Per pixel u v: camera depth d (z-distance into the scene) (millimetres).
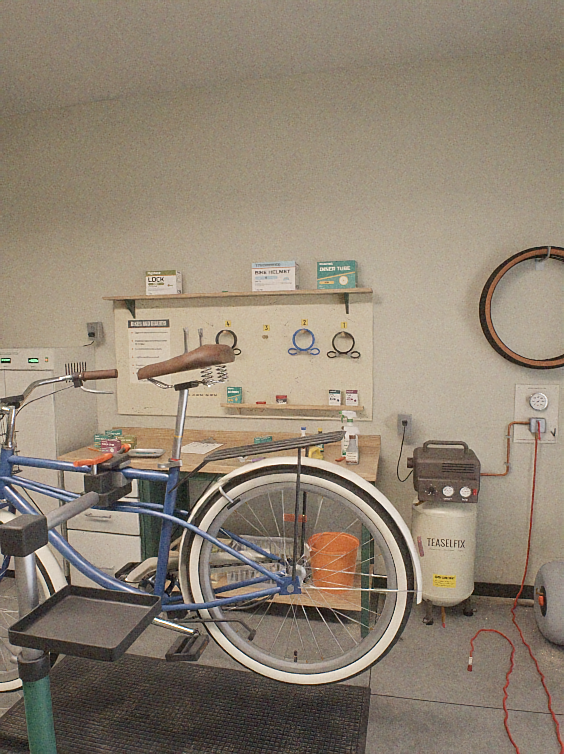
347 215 3046
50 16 2391
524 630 2672
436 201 2927
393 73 2914
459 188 2893
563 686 2217
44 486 1634
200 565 1509
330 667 1447
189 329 3310
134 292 3395
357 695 2206
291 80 3046
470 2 2331
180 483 1480
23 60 2781
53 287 3530
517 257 2728
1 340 3664
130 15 2414
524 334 2885
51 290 3535
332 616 2867
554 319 2842
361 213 3027
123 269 3399
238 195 3182
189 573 1508
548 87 2739
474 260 2910
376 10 2406
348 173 3022
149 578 1596
